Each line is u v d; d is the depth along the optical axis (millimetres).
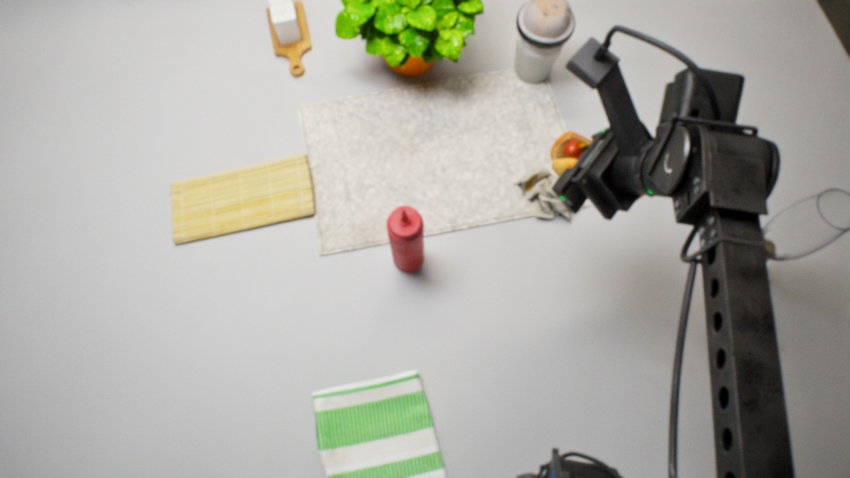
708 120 457
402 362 857
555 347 864
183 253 920
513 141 986
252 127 1003
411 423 815
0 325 879
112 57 1059
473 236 928
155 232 933
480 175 963
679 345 407
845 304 885
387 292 896
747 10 1092
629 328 874
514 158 974
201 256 918
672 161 451
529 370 852
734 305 375
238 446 816
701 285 897
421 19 844
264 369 854
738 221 409
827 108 1013
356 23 862
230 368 855
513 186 955
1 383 848
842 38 1968
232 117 1010
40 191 961
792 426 821
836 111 1011
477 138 988
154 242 927
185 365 857
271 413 832
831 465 801
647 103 1017
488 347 865
